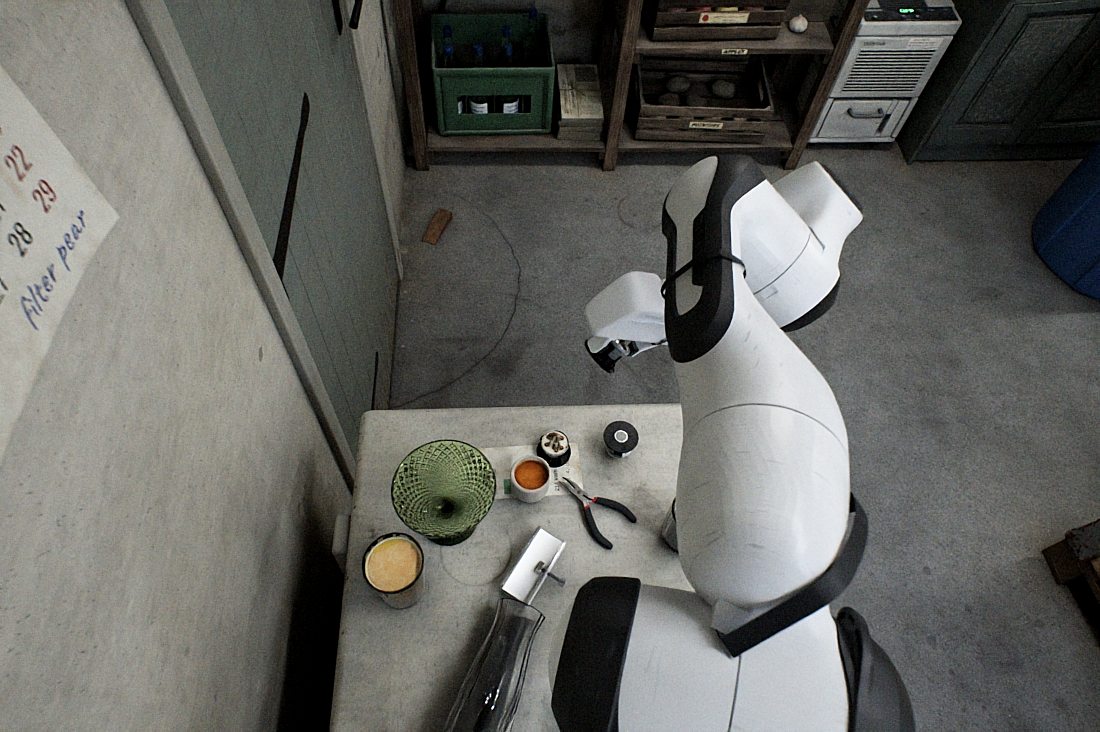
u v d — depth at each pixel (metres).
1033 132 2.724
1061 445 2.205
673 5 2.224
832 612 1.908
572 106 2.589
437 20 2.557
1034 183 2.796
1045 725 1.800
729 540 0.421
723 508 0.431
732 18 2.277
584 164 2.741
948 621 1.912
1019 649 1.887
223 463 0.862
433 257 2.467
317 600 1.293
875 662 0.432
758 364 0.504
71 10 0.580
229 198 0.855
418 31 2.639
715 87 2.772
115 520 0.619
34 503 0.516
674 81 2.760
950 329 2.413
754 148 2.677
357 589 1.026
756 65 2.733
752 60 2.741
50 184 0.523
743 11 2.266
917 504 2.080
